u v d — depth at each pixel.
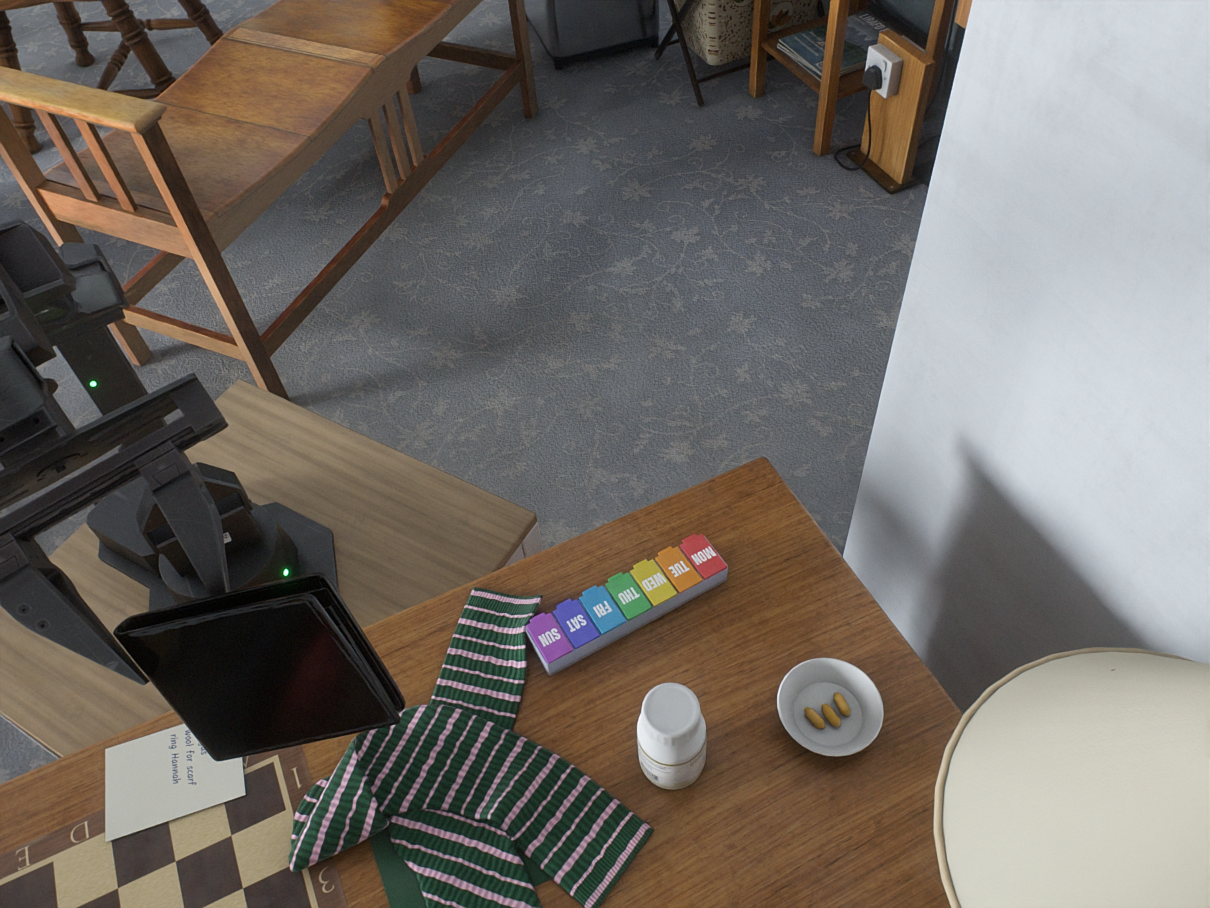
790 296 2.186
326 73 2.018
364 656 0.471
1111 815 0.400
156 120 1.544
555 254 2.330
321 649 0.453
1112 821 0.398
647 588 0.857
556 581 0.897
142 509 0.949
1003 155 0.798
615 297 2.221
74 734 0.990
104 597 1.093
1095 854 0.402
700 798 0.763
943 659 1.231
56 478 0.488
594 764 0.786
